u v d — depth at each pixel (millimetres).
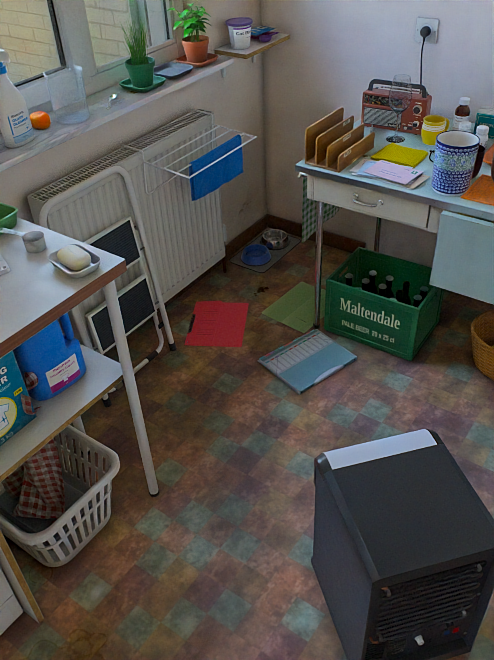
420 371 2462
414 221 2122
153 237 2475
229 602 1773
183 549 1909
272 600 1772
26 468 1794
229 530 1953
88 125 2008
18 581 1615
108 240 2197
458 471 1475
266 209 3327
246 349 2613
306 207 2486
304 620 1724
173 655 1668
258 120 2993
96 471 2156
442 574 1394
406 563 1299
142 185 2317
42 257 1533
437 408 2307
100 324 2258
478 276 2025
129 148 2289
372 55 2553
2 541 1516
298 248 3201
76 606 1785
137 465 2167
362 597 1372
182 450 2210
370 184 2108
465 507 1396
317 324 2680
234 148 2408
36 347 1587
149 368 2550
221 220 2811
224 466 2146
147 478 2009
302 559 1865
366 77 2618
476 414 2275
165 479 2116
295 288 2931
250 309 2824
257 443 2218
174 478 2117
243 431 2265
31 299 1398
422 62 2452
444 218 1984
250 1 2654
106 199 2196
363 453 1527
